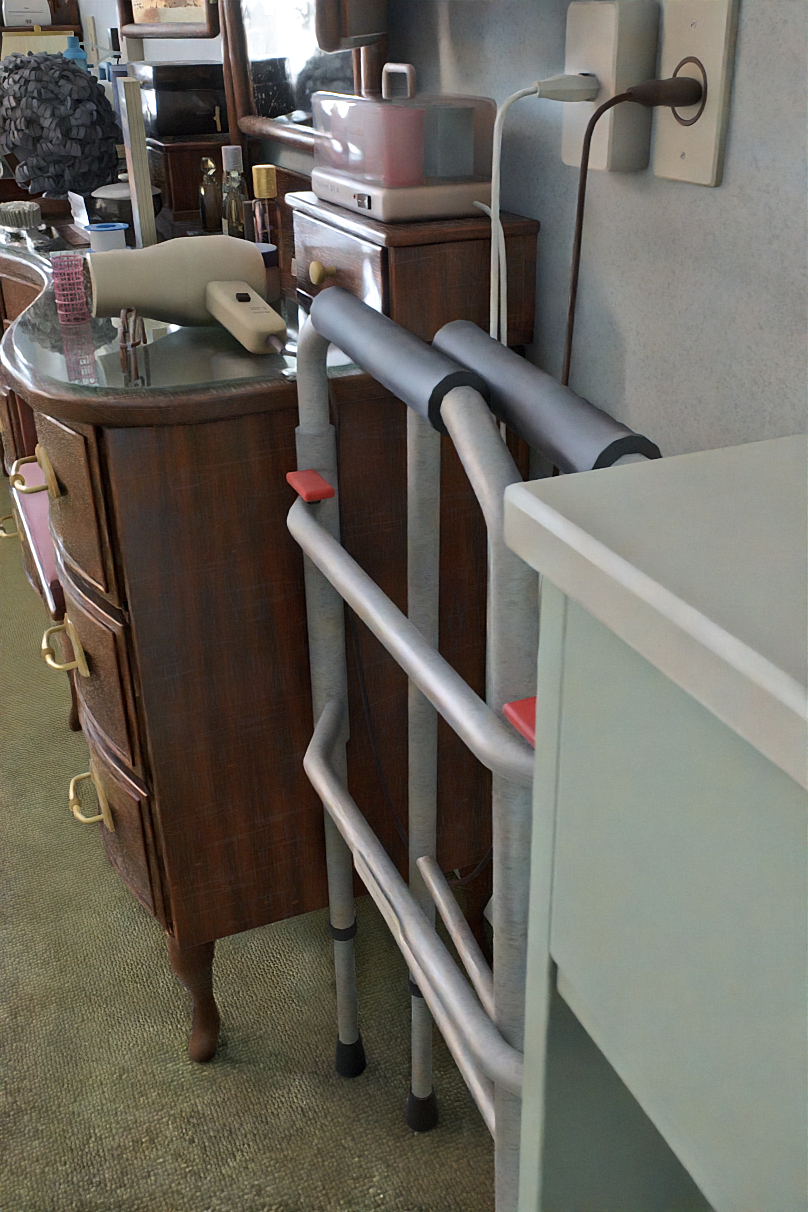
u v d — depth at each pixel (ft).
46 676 6.725
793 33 2.359
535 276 3.431
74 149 5.651
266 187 4.466
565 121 2.991
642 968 1.180
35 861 5.246
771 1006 0.978
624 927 1.200
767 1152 1.026
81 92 5.646
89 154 5.728
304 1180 3.786
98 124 5.749
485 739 1.964
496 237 2.874
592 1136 1.601
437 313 3.357
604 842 1.205
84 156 5.717
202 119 5.743
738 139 2.571
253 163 5.719
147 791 3.744
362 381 3.264
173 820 3.718
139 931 4.832
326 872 4.055
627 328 3.119
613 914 1.217
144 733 3.645
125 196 5.366
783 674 0.844
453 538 3.694
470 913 4.521
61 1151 3.899
